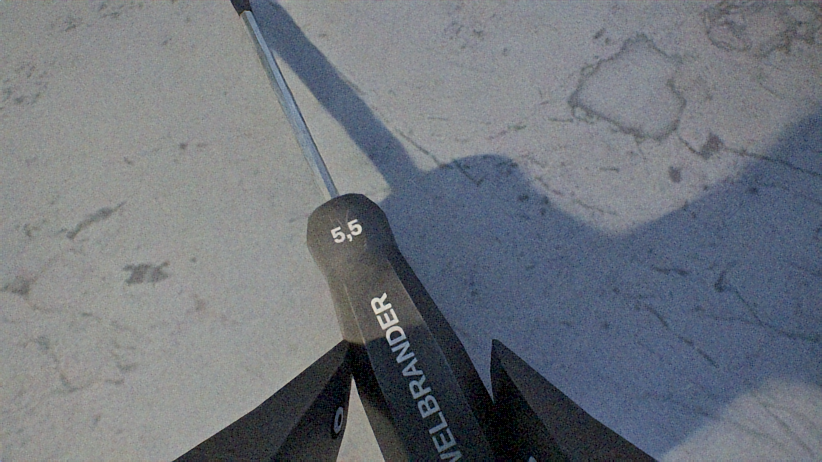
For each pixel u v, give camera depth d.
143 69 0.160
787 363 0.142
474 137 0.159
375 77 0.164
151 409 0.129
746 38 0.177
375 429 0.113
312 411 0.090
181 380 0.132
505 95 0.165
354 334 0.115
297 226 0.147
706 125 0.165
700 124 0.165
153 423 0.128
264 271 0.142
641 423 0.135
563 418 0.085
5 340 0.133
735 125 0.166
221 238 0.144
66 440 0.126
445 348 0.110
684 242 0.152
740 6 0.181
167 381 0.132
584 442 0.078
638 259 0.149
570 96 0.166
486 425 0.104
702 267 0.150
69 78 0.158
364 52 0.167
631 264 0.149
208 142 0.154
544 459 0.083
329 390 0.100
